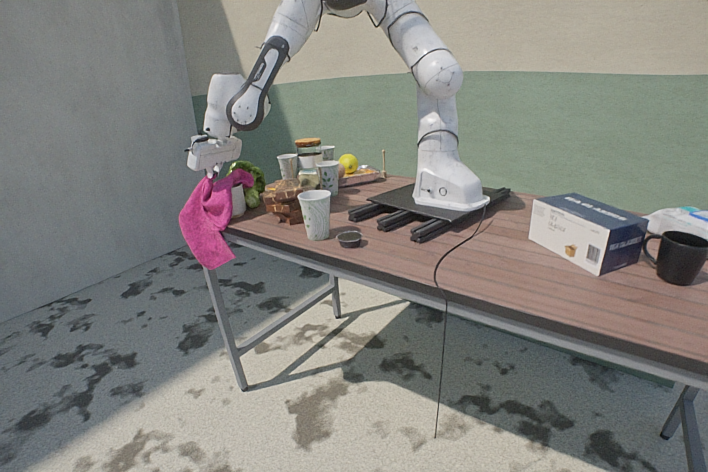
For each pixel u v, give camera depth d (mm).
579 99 1193
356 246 842
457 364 1610
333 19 1682
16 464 1153
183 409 1411
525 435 1234
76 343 1814
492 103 1399
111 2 2077
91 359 1692
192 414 1388
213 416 1382
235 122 887
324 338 1832
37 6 1807
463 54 1387
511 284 662
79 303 2209
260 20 1972
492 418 1321
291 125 2148
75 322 2003
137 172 2536
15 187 1930
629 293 605
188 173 2883
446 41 1405
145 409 1404
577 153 1272
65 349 1766
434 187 976
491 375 1530
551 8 1125
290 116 2124
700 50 930
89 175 2262
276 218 1056
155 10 2302
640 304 571
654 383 1376
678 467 1043
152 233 2750
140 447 1231
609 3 1018
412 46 830
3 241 1939
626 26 1015
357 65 1710
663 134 1068
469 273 708
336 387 1523
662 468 1046
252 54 2120
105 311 2112
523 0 1167
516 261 743
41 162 2009
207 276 1256
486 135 1469
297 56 1913
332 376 1585
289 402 1452
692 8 906
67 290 2299
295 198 1013
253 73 845
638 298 588
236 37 2150
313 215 853
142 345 1801
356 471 1157
